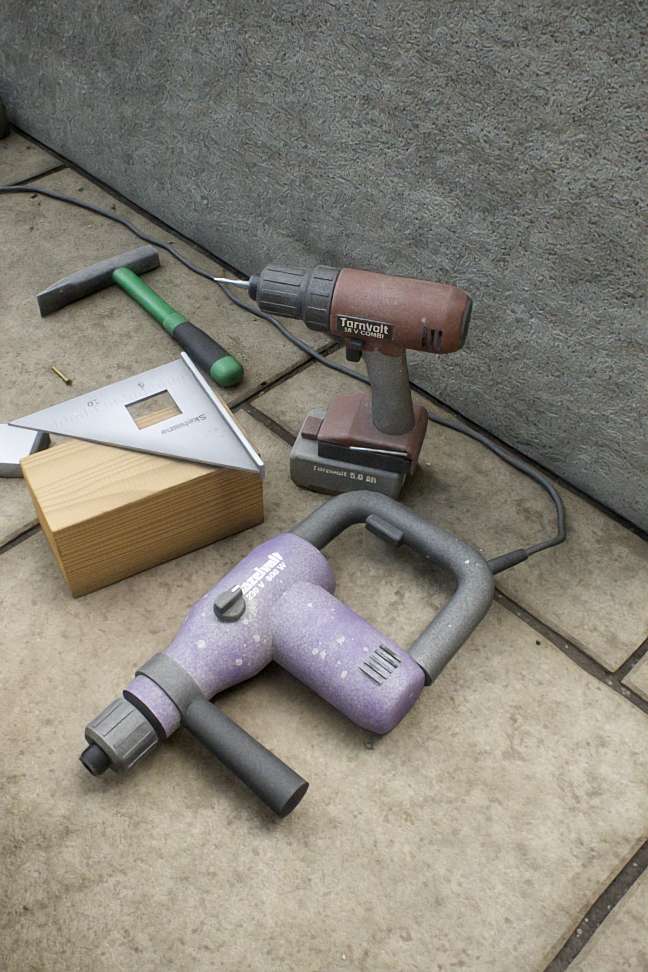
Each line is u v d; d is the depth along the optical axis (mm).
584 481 937
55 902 668
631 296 781
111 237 1269
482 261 884
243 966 639
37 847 695
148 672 721
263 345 1108
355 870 684
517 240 840
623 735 762
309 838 700
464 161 837
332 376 1069
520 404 947
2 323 1134
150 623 833
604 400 861
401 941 651
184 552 883
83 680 792
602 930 658
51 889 674
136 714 703
